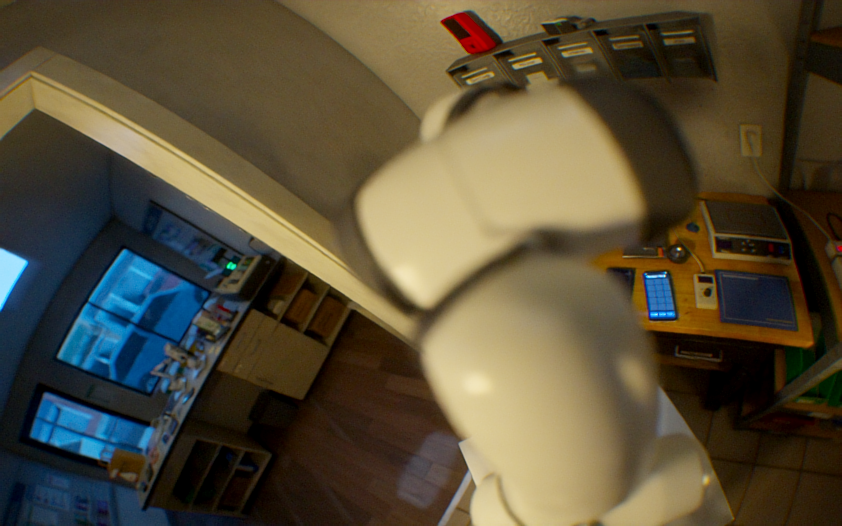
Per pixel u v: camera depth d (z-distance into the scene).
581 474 0.098
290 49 0.484
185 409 1.915
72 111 0.305
